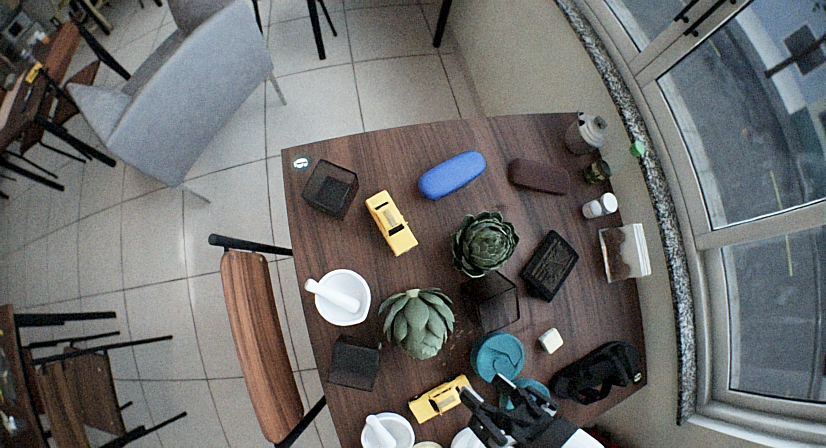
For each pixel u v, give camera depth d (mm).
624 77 601
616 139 663
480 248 485
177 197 1240
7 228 907
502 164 636
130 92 829
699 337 482
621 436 709
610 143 690
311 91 1432
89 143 1200
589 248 625
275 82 1200
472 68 1431
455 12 1414
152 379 1034
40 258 982
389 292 557
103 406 599
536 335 572
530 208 624
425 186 565
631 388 571
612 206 556
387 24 1583
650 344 622
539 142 662
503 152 643
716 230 437
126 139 614
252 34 854
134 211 1187
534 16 821
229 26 735
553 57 812
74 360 607
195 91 784
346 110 1431
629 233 543
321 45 1360
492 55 1192
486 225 493
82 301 1023
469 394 340
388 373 526
